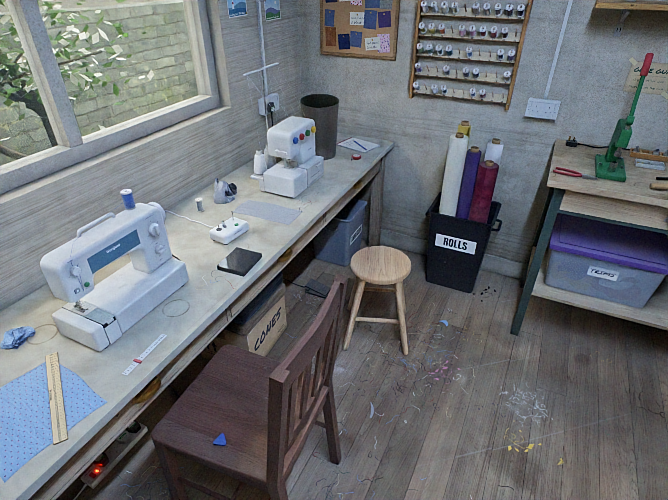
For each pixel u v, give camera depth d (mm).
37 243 1473
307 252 2994
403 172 2735
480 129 2401
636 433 1856
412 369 2145
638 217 1782
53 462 959
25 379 1147
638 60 1953
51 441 1000
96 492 1656
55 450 982
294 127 1944
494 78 2215
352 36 2440
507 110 2293
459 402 1986
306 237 1941
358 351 2244
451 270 2587
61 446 990
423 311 2495
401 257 2155
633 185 1786
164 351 1228
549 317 2452
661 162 1943
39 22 1374
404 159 2688
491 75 2222
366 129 2699
